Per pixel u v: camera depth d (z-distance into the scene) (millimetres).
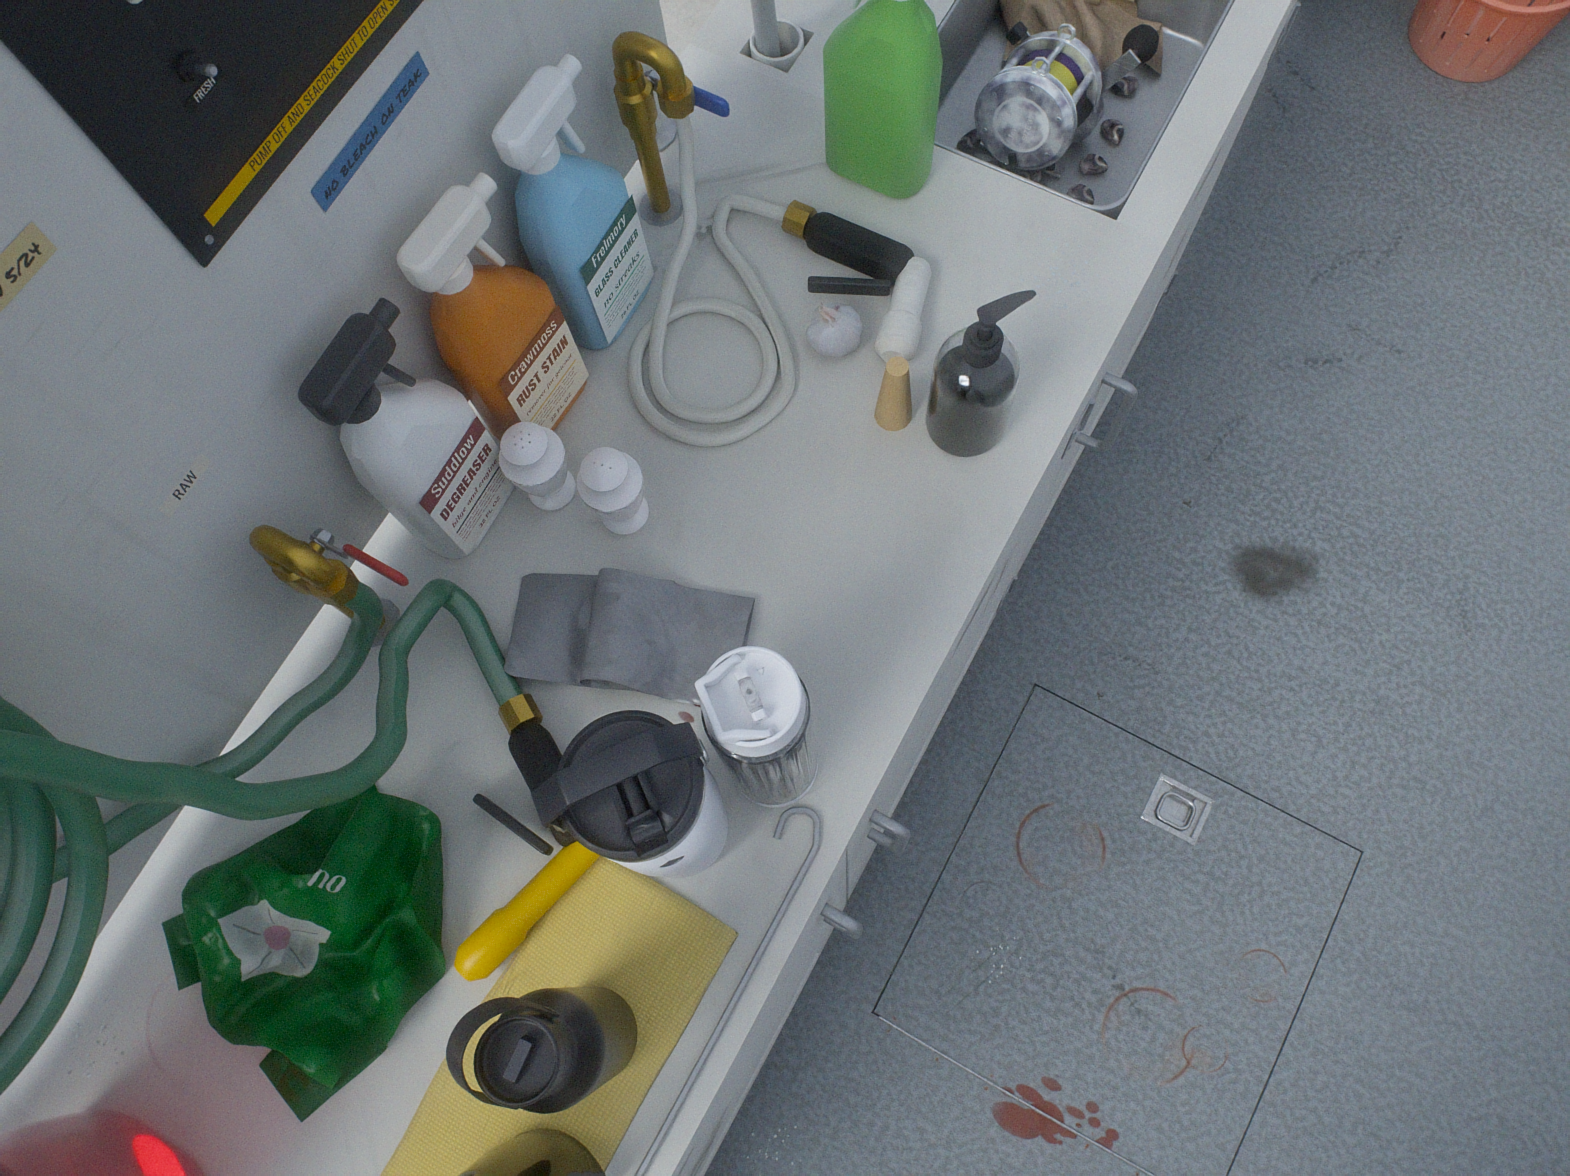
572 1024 685
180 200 626
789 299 1059
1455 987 1609
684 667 943
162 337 665
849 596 959
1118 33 1268
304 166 705
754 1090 1622
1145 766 1742
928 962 1666
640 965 867
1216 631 1805
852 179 1089
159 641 784
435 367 936
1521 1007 1595
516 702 916
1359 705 1753
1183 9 1255
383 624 970
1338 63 2156
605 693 943
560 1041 644
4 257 548
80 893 630
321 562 774
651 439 1019
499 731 938
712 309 1050
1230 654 1791
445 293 820
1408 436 1895
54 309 588
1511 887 1649
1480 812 1688
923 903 1694
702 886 887
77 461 648
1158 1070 1599
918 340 1013
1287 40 2181
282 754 942
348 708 952
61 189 560
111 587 719
